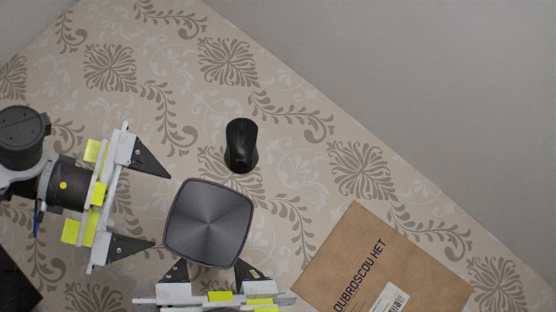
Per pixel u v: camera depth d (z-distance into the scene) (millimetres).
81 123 858
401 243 806
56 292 740
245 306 502
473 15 494
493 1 457
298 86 913
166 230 551
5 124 430
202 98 891
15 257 756
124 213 800
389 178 854
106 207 544
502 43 491
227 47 937
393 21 605
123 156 545
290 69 926
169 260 776
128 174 827
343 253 794
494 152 649
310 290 768
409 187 850
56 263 759
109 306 740
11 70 892
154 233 791
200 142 858
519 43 471
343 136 880
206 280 768
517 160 621
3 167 452
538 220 681
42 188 497
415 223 825
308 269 781
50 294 738
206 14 965
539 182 616
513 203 703
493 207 758
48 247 768
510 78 521
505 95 549
